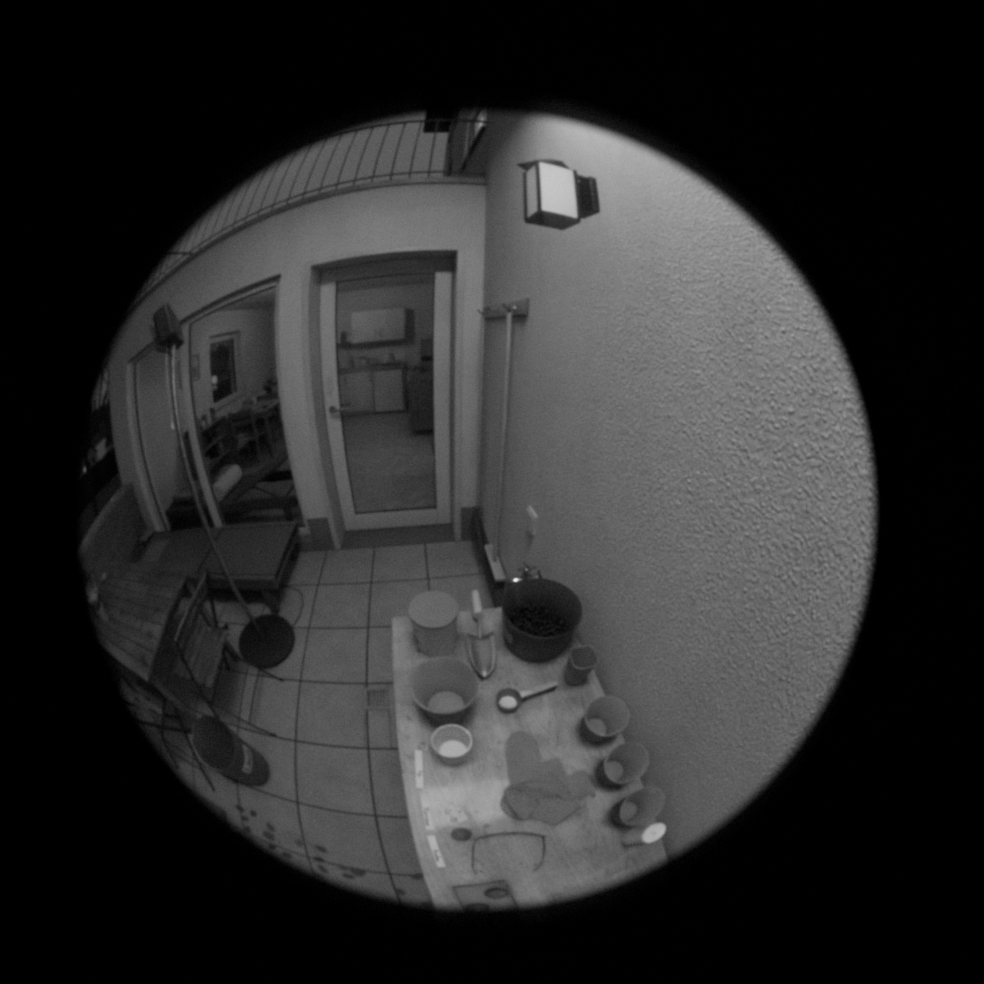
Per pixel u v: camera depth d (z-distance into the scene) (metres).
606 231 0.458
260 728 1.032
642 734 0.506
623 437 0.614
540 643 0.696
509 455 1.476
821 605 0.160
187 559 1.655
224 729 0.823
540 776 0.483
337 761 1.052
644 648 0.556
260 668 1.323
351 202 1.111
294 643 1.633
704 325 0.324
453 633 0.756
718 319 0.290
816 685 0.119
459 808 0.409
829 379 0.120
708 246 0.226
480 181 1.151
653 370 0.480
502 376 1.465
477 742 0.571
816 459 0.179
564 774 0.484
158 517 1.941
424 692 0.636
